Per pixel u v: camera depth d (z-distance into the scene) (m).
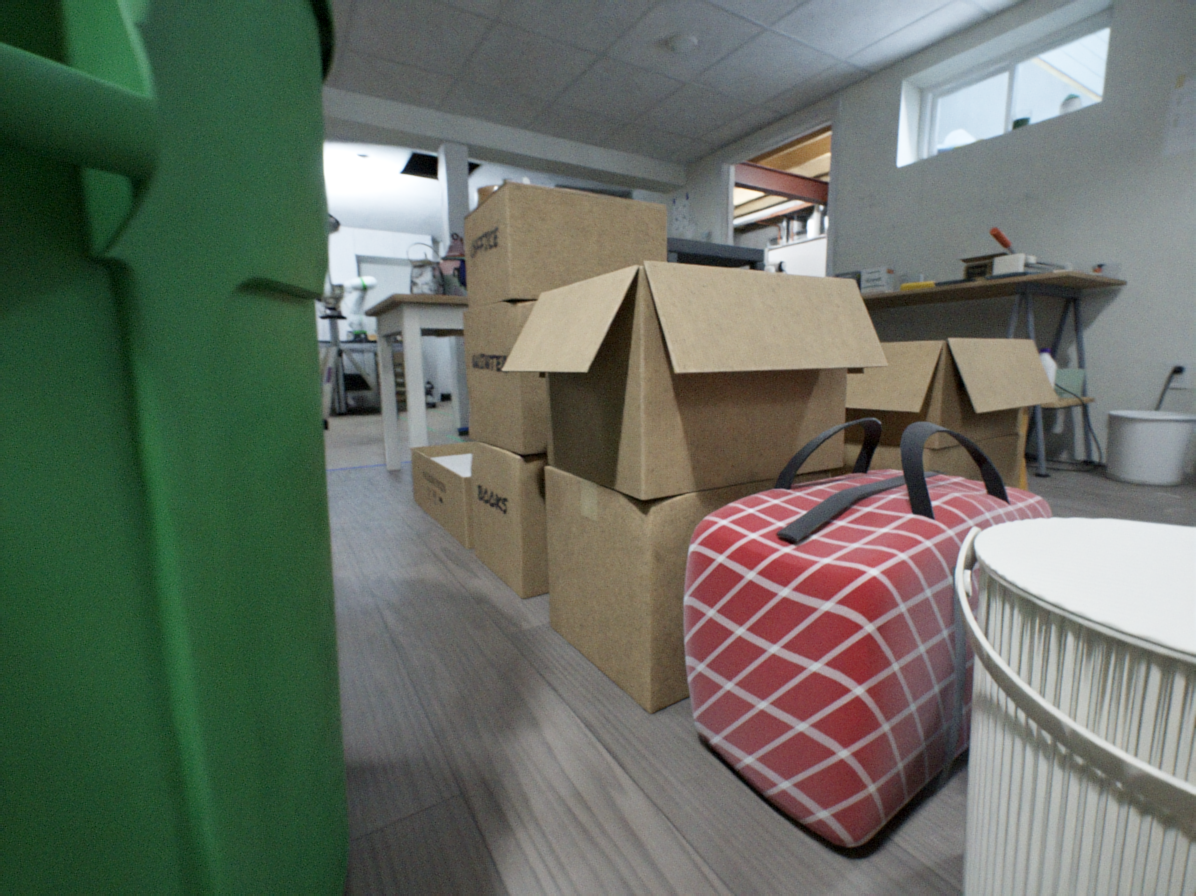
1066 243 2.481
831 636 0.502
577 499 0.872
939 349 1.028
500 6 2.499
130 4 0.191
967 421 1.120
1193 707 0.294
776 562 0.560
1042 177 2.533
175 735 0.302
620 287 0.676
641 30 2.700
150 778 0.291
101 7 0.199
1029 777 0.383
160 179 0.264
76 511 0.254
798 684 0.531
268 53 0.330
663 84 3.231
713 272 0.711
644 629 0.744
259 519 0.352
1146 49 2.205
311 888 0.422
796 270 5.856
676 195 4.725
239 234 0.309
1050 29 2.578
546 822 0.581
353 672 0.873
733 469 0.783
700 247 1.720
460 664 0.890
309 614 0.417
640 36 2.750
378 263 7.062
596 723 0.739
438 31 2.678
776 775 0.564
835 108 3.369
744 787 0.624
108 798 0.274
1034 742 0.378
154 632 0.288
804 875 0.516
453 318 2.068
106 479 0.263
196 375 0.287
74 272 0.247
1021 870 0.395
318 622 0.435
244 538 0.340
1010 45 2.705
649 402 0.696
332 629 0.479
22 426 0.235
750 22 2.647
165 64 0.264
